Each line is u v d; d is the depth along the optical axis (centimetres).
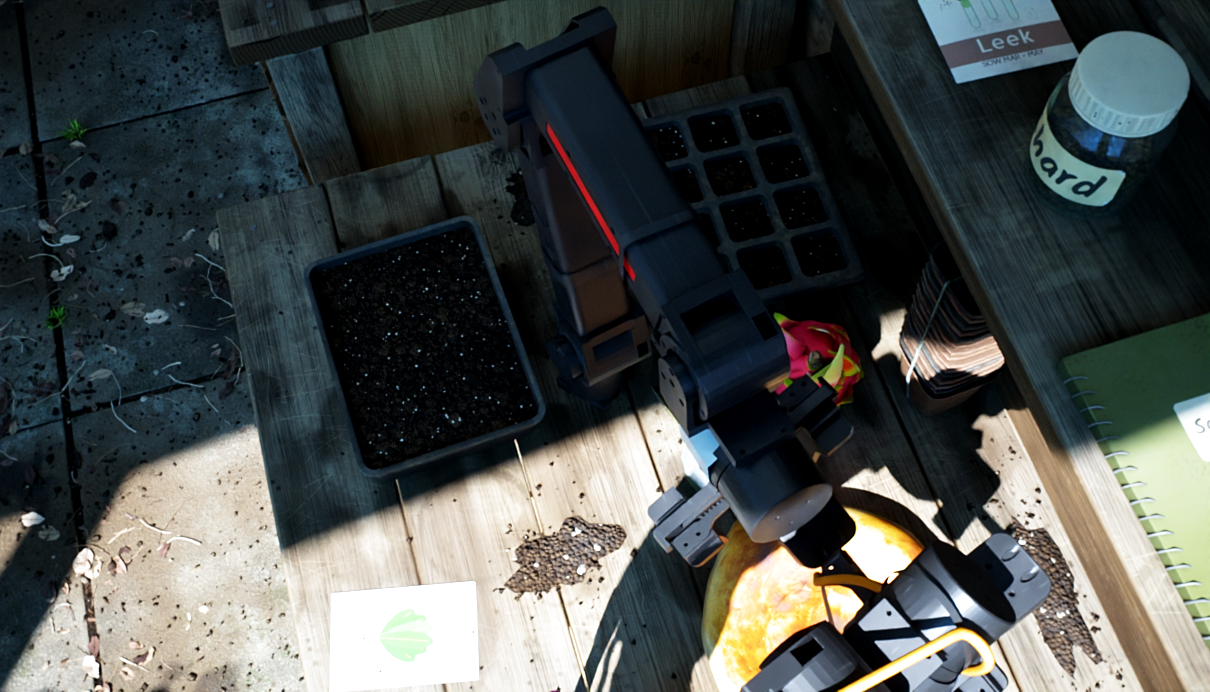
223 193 230.9
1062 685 108.5
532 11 143.8
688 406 80.8
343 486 118.7
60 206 231.3
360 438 116.2
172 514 203.6
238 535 201.7
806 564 88.4
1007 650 110.0
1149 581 69.5
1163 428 72.2
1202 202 80.3
